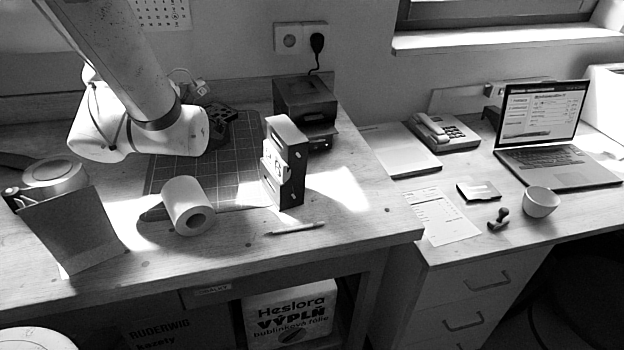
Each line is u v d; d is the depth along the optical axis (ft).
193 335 3.640
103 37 1.481
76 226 2.014
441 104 4.628
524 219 3.283
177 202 2.230
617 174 3.882
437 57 4.168
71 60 3.174
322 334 4.101
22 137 3.154
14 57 3.045
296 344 4.115
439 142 4.005
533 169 3.802
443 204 3.396
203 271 2.141
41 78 3.200
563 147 4.163
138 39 1.616
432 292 3.251
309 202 2.637
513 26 4.693
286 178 2.408
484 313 3.906
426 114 4.610
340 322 4.552
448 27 4.473
